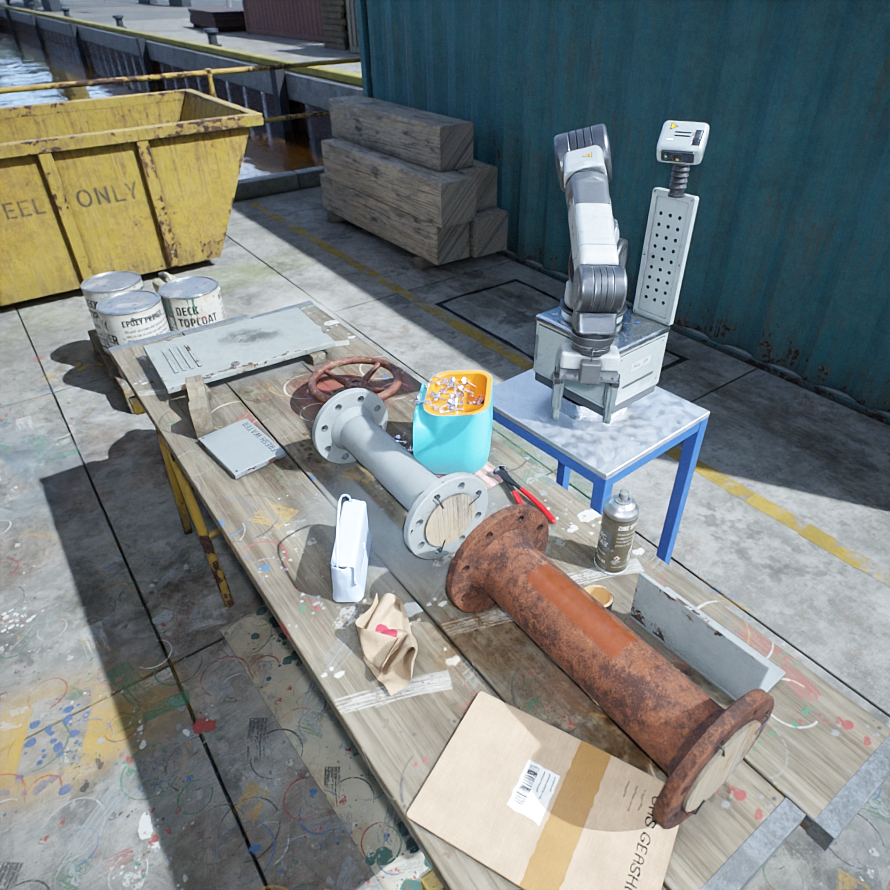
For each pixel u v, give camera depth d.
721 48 3.065
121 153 4.029
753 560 2.324
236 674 1.967
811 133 2.885
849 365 3.114
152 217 4.304
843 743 0.988
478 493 1.258
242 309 4.117
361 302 4.181
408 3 4.748
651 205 1.471
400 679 1.080
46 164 3.796
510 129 4.386
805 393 3.228
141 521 2.528
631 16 3.392
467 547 1.051
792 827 0.892
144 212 4.261
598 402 1.567
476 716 1.025
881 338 2.930
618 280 0.987
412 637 1.098
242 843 1.584
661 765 0.854
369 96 5.587
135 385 1.878
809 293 3.148
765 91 2.974
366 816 1.633
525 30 3.996
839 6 2.637
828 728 1.008
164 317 3.114
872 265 2.864
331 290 4.344
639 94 3.482
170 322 3.180
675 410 1.698
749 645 1.133
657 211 1.469
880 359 2.958
